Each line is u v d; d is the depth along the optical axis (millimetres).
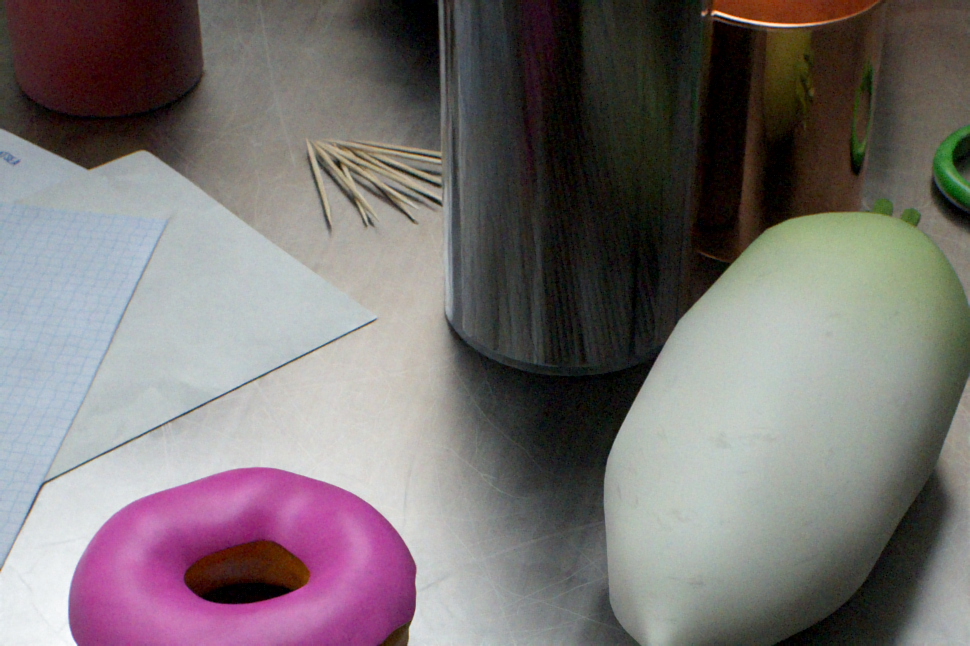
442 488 768
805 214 851
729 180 842
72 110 934
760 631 662
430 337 830
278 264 861
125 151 915
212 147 921
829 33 801
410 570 692
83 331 825
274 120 937
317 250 869
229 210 888
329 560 688
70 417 791
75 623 680
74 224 873
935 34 998
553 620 722
